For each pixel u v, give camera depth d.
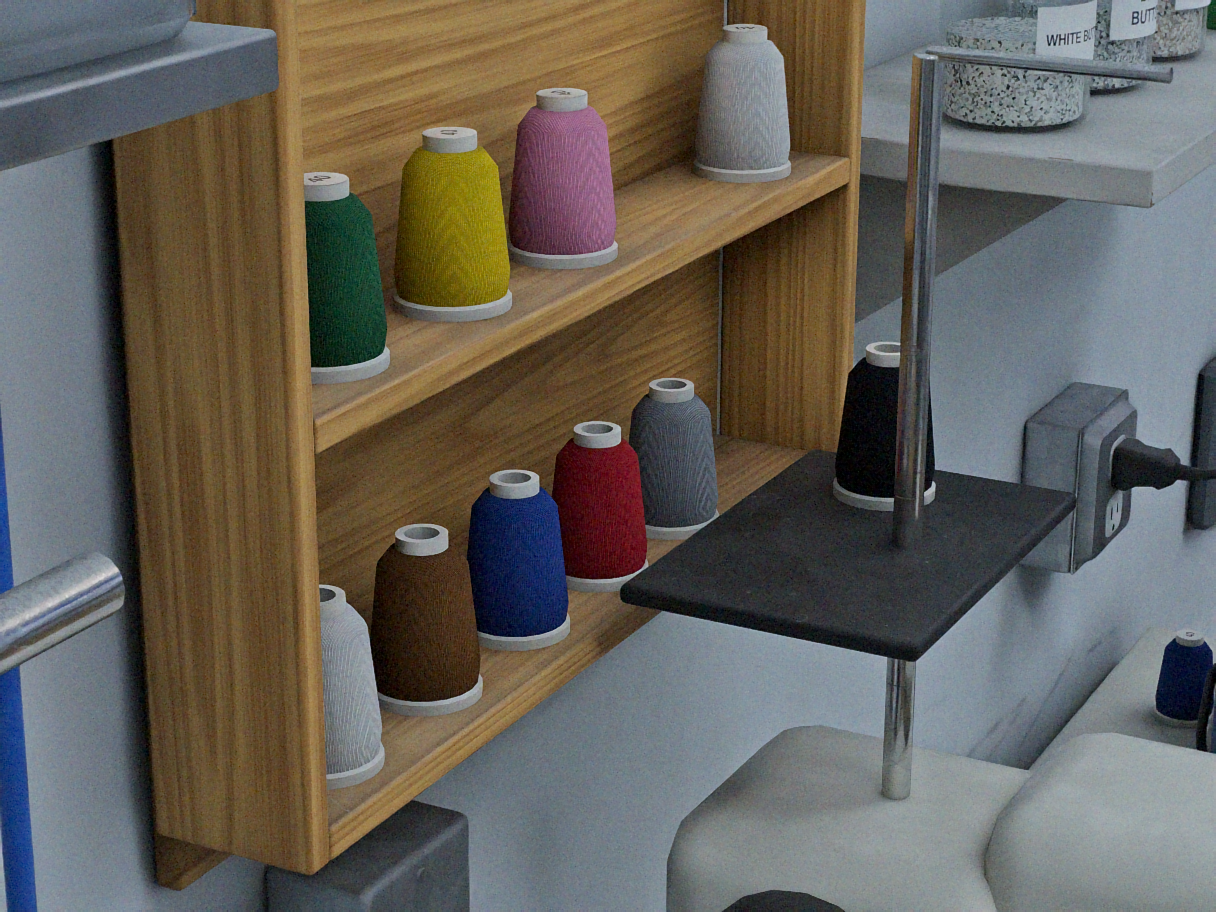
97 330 0.801
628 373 1.111
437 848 0.957
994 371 1.595
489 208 0.881
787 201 1.076
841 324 1.158
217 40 0.614
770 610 0.931
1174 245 1.928
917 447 0.974
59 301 0.782
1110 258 1.783
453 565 0.905
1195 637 1.779
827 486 1.056
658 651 1.214
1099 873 0.936
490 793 1.085
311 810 0.816
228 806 0.830
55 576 0.433
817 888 0.985
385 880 0.928
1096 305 1.770
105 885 0.851
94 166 0.787
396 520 0.957
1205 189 1.984
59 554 0.801
